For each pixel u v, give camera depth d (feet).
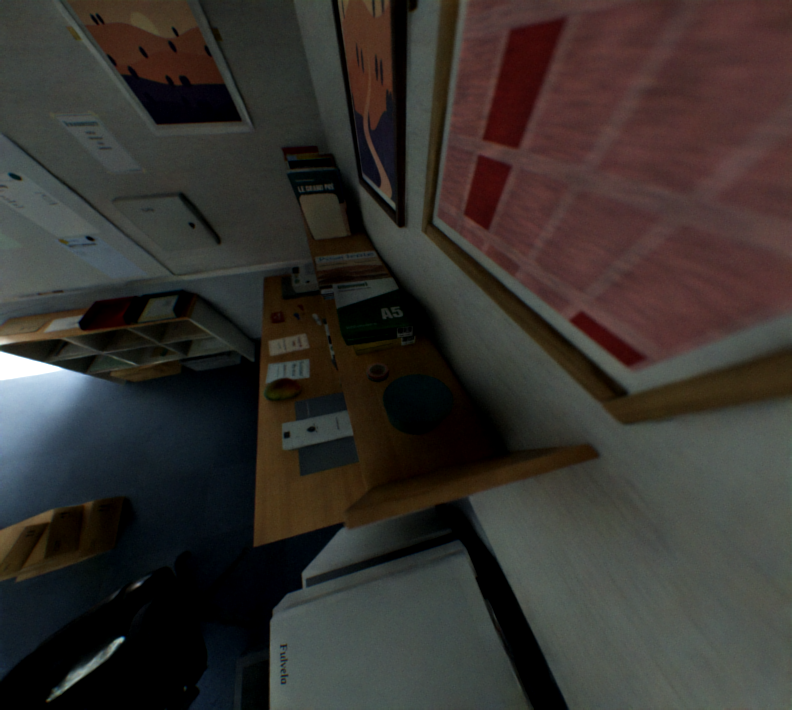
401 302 1.571
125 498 4.949
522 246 0.635
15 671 2.502
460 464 1.110
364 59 1.213
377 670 1.659
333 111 2.468
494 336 0.965
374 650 1.717
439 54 0.656
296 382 3.295
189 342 6.571
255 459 5.428
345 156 2.649
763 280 0.292
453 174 0.820
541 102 0.469
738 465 0.391
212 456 5.485
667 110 0.320
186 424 6.012
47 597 4.001
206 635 3.701
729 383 0.331
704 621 0.531
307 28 2.341
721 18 0.262
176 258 4.773
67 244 4.080
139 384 6.840
